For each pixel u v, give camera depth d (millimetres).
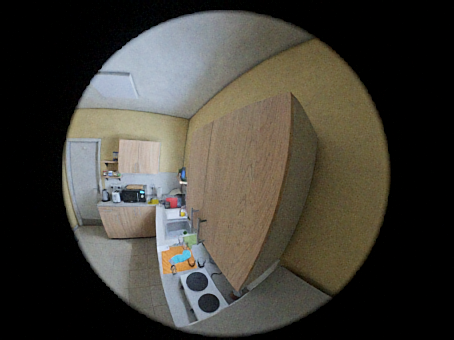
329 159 286
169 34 262
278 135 176
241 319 138
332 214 261
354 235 171
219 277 661
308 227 334
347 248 178
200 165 503
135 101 1114
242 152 259
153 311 438
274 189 183
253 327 107
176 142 2126
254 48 395
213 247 380
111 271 639
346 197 225
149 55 395
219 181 348
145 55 381
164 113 1773
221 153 343
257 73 557
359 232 158
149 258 1240
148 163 1640
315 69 251
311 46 208
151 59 443
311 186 346
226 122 324
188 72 694
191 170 636
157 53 400
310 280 249
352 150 208
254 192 224
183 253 857
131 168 1464
